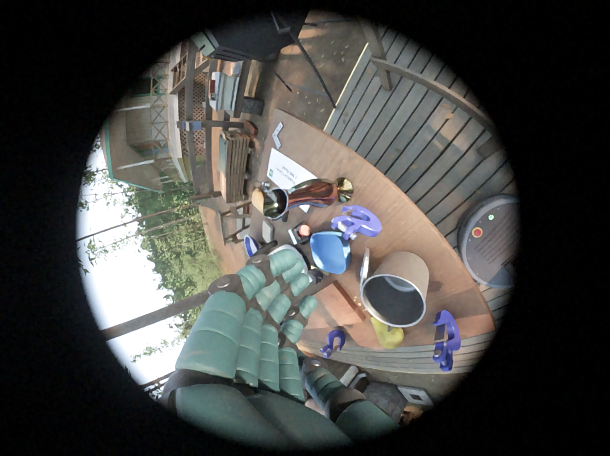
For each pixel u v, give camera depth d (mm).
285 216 462
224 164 2020
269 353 54
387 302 214
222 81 998
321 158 294
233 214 2032
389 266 183
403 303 199
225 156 1875
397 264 179
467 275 135
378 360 1254
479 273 369
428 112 474
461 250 434
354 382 1390
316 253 356
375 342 314
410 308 176
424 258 188
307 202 207
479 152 350
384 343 227
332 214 321
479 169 384
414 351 873
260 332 53
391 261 195
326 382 52
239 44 322
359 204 261
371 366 1372
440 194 585
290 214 450
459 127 389
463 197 489
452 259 152
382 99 623
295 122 312
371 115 720
